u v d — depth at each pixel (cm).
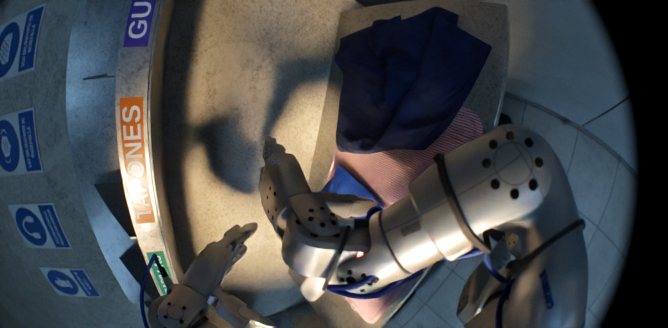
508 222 7.7
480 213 8.8
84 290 31.2
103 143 26.7
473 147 10.3
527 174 6.7
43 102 16.4
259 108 40.4
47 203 21.7
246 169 44.6
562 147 37.3
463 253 10.4
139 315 44.2
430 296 100.1
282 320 82.2
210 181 41.5
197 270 20.9
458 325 78.2
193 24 27.2
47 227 22.3
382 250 13.1
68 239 26.6
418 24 23.5
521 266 6.3
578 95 14.3
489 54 16.3
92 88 22.0
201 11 26.7
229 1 28.0
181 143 35.3
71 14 13.2
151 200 20.6
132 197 19.1
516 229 7.8
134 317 43.4
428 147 26.6
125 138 16.6
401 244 12.3
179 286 18.3
